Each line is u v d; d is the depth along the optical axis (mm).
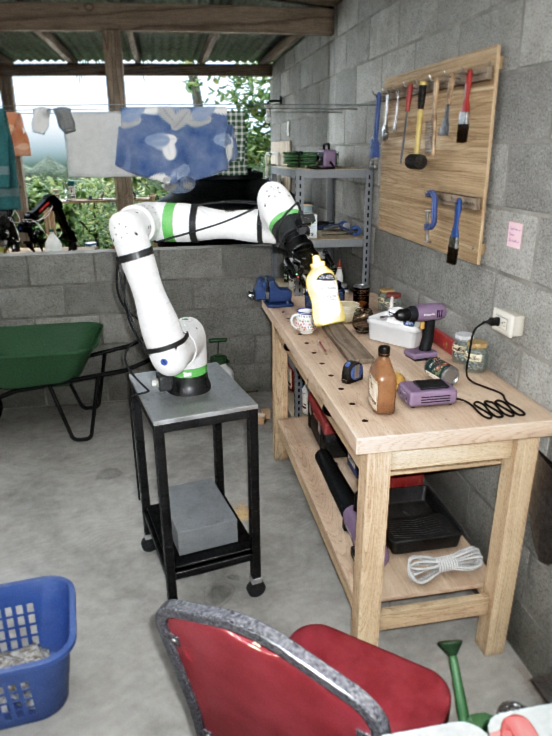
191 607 914
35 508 2829
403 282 2762
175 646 1006
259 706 942
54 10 3254
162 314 1812
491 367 2034
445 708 1257
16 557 2483
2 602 1929
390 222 2784
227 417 1968
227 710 1017
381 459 1641
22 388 3381
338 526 2268
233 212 1884
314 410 2918
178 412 1937
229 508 2257
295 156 3368
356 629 1851
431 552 2114
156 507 2445
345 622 2132
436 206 2191
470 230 2051
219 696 1006
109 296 3805
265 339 4082
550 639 1784
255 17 3440
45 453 3347
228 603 2228
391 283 2909
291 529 2665
